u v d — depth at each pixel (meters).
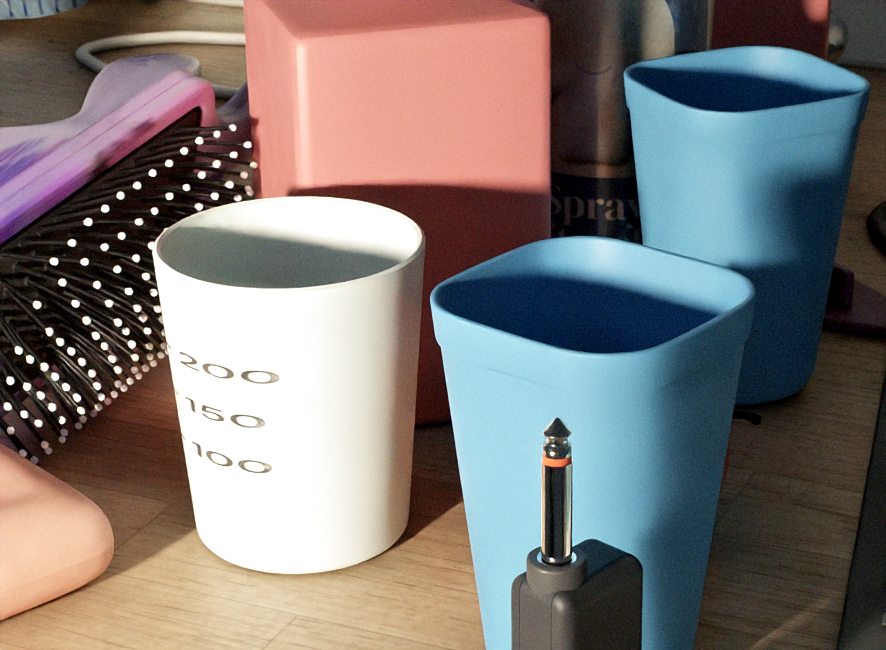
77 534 0.551
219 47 1.068
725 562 0.573
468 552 0.581
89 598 0.563
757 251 0.632
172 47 1.070
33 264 0.609
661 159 0.636
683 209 0.633
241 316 0.534
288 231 0.596
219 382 0.547
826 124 0.620
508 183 0.629
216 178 0.702
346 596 0.561
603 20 0.671
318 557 0.567
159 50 1.065
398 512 0.579
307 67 0.599
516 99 0.619
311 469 0.554
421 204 0.624
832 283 0.726
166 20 1.120
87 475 0.630
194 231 0.582
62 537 0.548
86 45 1.055
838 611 0.548
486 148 0.623
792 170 0.623
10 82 1.018
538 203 0.634
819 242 0.640
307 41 0.597
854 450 0.634
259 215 0.593
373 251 0.590
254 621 0.550
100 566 0.558
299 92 0.602
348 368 0.544
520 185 0.630
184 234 0.578
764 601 0.553
